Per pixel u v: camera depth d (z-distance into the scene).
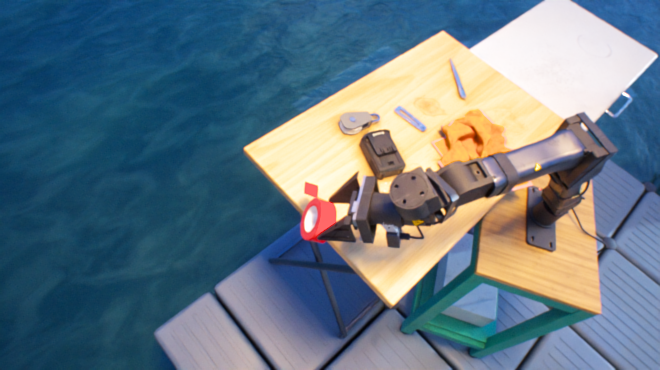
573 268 1.013
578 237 1.065
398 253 0.881
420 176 0.604
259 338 1.454
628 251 1.870
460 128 1.042
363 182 0.719
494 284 1.002
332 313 1.534
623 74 1.632
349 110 1.081
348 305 1.561
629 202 2.026
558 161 0.663
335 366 1.440
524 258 1.009
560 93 1.516
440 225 0.932
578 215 1.103
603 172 2.109
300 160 0.974
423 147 1.049
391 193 0.609
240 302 1.511
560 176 0.752
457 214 0.954
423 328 1.421
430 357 1.500
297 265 1.333
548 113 1.182
